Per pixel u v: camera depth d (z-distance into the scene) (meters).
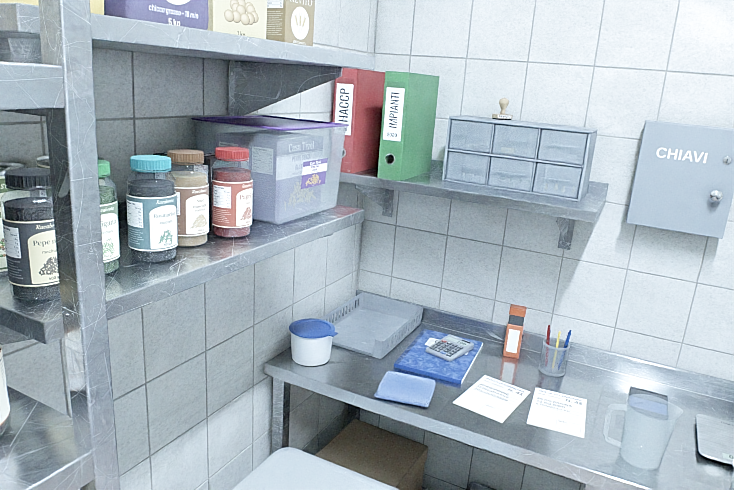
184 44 0.786
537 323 1.936
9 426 0.586
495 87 1.828
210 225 1.126
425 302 2.113
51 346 1.061
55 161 0.487
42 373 1.053
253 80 1.342
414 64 1.932
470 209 1.956
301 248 1.804
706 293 1.678
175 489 1.465
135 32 0.710
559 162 1.623
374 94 1.846
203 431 1.527
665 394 1.707
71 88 0.467
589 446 1.425
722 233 1.553
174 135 1.240
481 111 1.865
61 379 1.093
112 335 1.188
